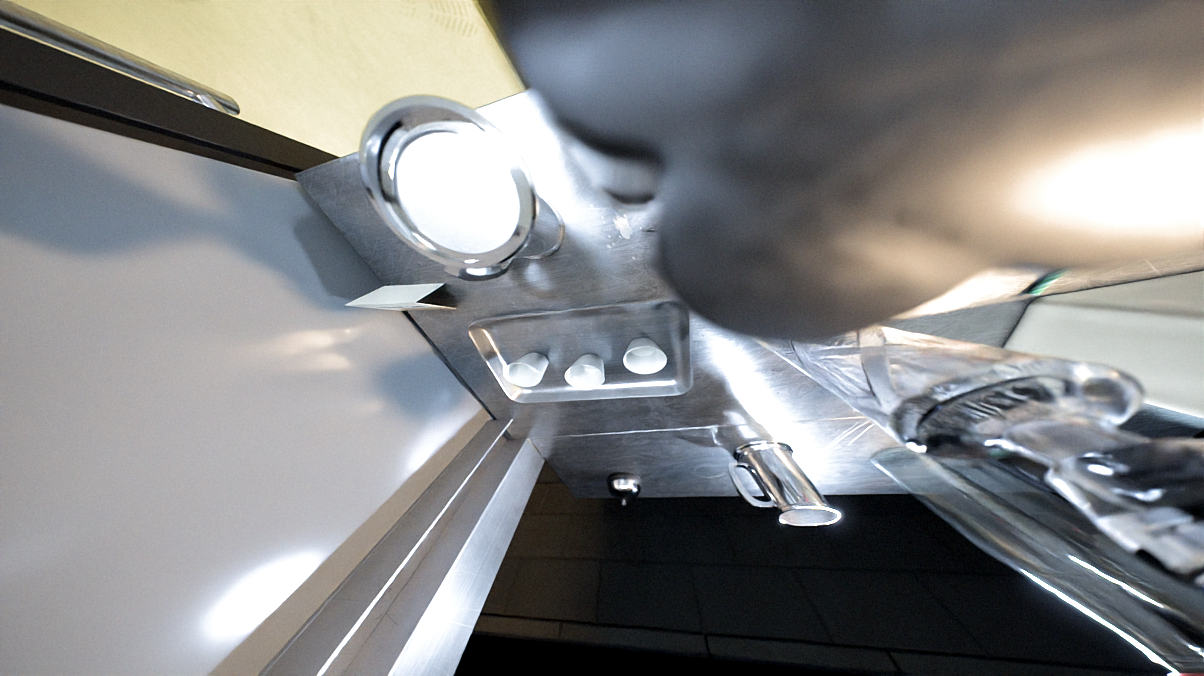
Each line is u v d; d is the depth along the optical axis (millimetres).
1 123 129
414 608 227
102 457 133
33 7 793
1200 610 695
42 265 130
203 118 196
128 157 161
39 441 120
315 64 818
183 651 141
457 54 779
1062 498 1002
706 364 320
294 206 239
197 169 187
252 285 200
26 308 124
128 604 130
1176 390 187
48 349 127
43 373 124
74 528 123
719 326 51
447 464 332
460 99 840
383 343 289
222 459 168
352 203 239
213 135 199
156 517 142
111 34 815
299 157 253
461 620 254
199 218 183
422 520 253
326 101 871
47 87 142
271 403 195
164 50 828
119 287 148
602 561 1096
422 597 234
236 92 877
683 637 818
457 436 359
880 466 417
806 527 1071
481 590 284
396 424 281
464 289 284
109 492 132
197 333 170
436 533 291
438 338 330
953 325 263
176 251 170
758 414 367
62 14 797
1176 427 319
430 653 220
